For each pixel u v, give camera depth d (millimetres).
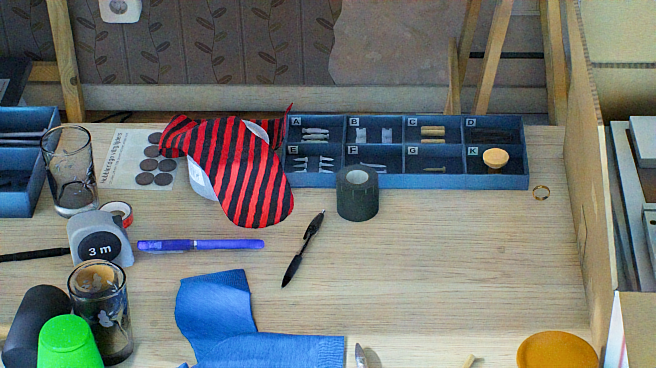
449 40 2801
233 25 2899
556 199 1587
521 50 2906
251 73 2975
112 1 2844
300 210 1583
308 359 1385
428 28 2882
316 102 3006
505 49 2906
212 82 2995
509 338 1406
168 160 1660
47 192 1622
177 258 1520
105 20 2854
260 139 1606
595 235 1392
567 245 1521
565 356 1299
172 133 1668
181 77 2990
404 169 1602
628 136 1550
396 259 1509
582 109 1431
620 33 1551
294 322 1433
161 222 1572
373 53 2928
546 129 1700
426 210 1577
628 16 1541
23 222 1578
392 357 1388
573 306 1442
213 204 1596
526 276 1481
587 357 1298
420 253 1516
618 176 1510
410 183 1603
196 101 3019
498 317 1431
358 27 2888
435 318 1432
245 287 1475
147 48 2946
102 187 1625
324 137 1686
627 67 1573
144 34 2923
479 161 1643
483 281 1477
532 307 1442
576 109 1541
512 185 1598
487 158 1605
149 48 2946
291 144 1651
